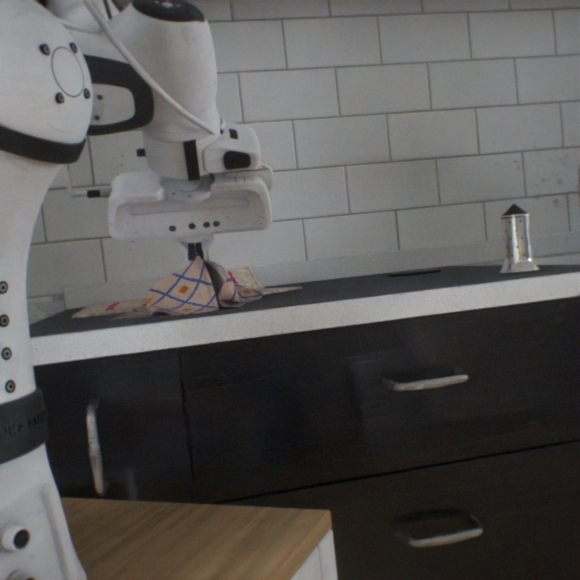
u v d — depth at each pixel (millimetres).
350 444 817
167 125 715
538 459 868
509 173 1457
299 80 1358
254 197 817
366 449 821
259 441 795
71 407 751
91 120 684
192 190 800
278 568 465
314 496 811
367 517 825
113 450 762
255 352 789
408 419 830
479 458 853
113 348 737
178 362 773
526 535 869
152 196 781
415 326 827
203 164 751
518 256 912
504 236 923
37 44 372
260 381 792
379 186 1401
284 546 499
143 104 683
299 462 805
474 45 1428
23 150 379
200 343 756
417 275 1154
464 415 845
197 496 784
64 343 727
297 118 1360
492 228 1455
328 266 1381
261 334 769
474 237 1448
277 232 1363
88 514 609
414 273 1170
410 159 1411
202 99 705
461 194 1437
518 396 858
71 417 751
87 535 560
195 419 779
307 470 808
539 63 1459
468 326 840
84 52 660
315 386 805
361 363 815
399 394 826
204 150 740
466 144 1434
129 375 762
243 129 793
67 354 728
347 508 820
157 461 772
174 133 718
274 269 1359
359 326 812
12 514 408
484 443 852
